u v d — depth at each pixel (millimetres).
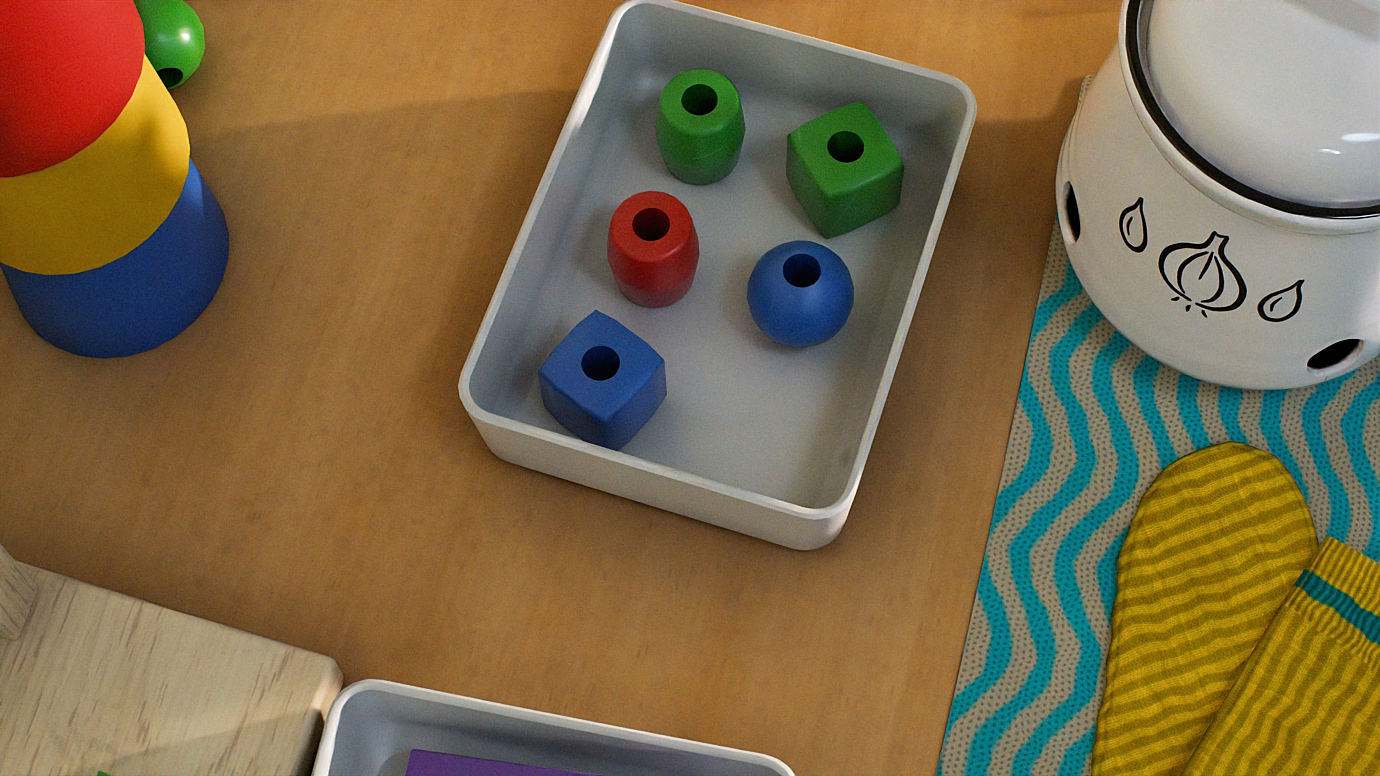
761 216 673
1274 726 594
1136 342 633
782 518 601
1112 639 614
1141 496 634
